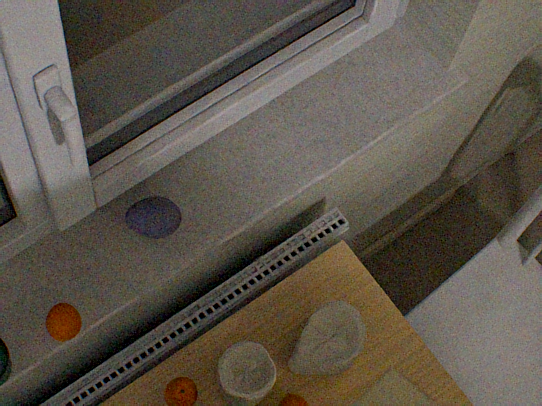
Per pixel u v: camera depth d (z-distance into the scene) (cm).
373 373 161.2
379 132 158.4
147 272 147.0
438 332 193.8
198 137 147.8
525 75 201.4
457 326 194.6
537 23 174.5
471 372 191.4
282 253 171.7
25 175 127.5
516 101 216.0
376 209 214.3
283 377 159.8
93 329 144.2
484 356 192.8
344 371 161.0
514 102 215.5
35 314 143.3
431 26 159.6
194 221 150.5
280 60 150.1
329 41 152.1
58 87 107.2
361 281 166.7
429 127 185.8
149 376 158.0
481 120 209.1
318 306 164.5
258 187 153.3
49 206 138.0
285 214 171.7
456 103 184.0
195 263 149.7
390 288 244.4
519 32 171.8
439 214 252.5
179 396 152.4
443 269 247.3
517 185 257.3
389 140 175.3
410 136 182.3
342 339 154.0
